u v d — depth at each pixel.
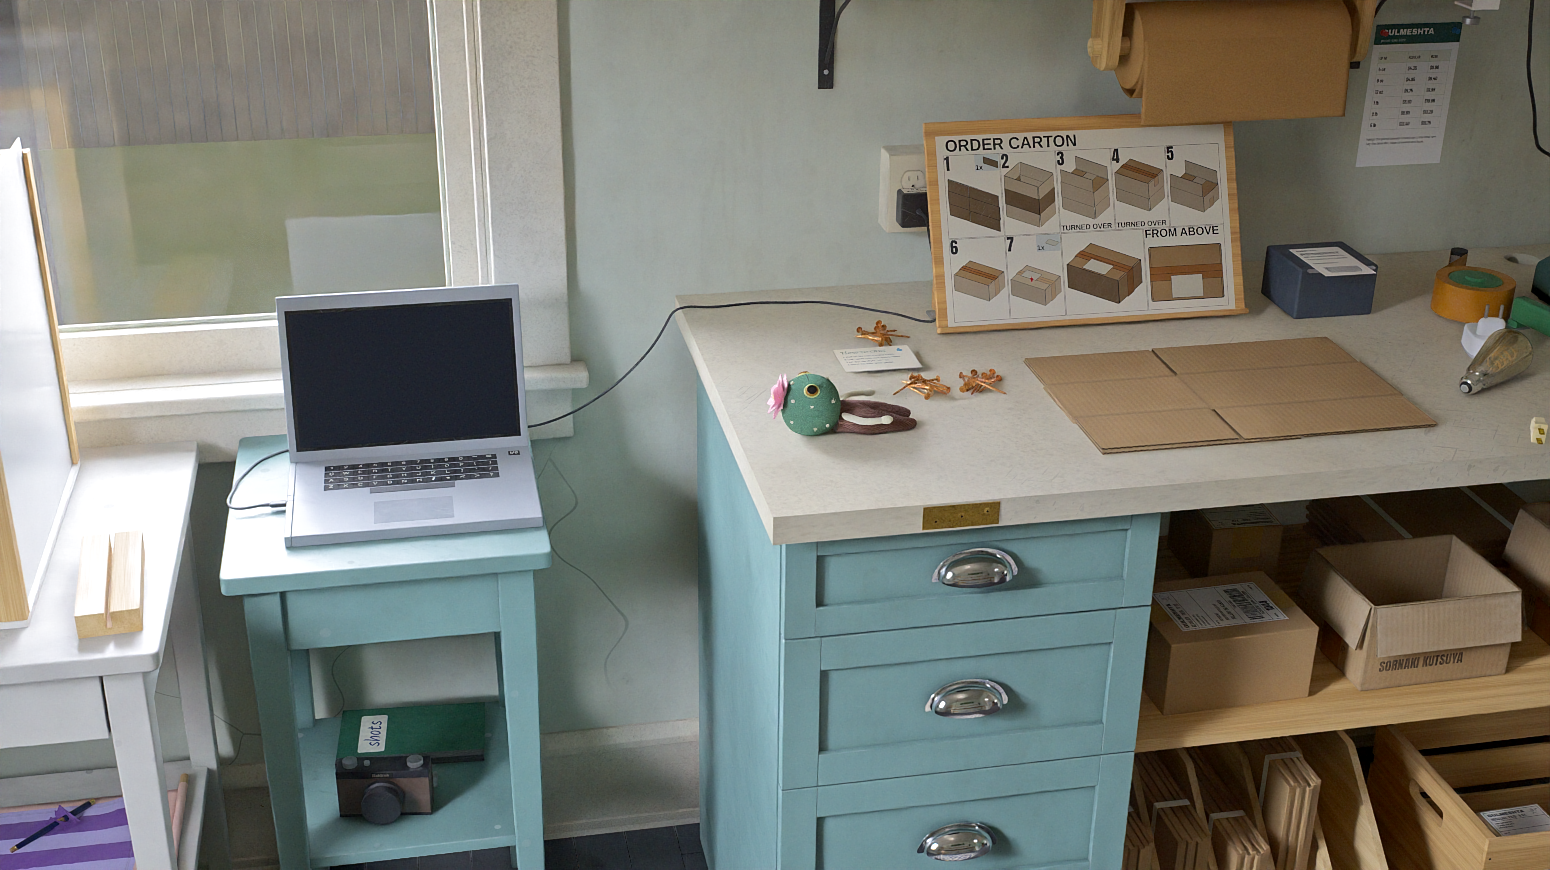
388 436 2.488
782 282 2.682
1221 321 2.583
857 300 2.643
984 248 2.520
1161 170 2.567
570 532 2.782
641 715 2.943
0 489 2.027
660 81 2.523
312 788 2.584
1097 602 2.199
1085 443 2.206
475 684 2.859
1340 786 2.743
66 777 2.686
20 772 2.764
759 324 2.552
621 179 2.569
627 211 2.590
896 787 2.254
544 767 2.927
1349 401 2.312
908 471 2.130
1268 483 2.134
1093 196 2.548
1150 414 2.268
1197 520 2.717
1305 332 2.548
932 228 2.506
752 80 2.548
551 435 2.691
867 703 2.203
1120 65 2.547
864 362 2.410
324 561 2.252
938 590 2.156
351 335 2.456
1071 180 2.542
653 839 2.975
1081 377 2.373
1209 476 2.127
